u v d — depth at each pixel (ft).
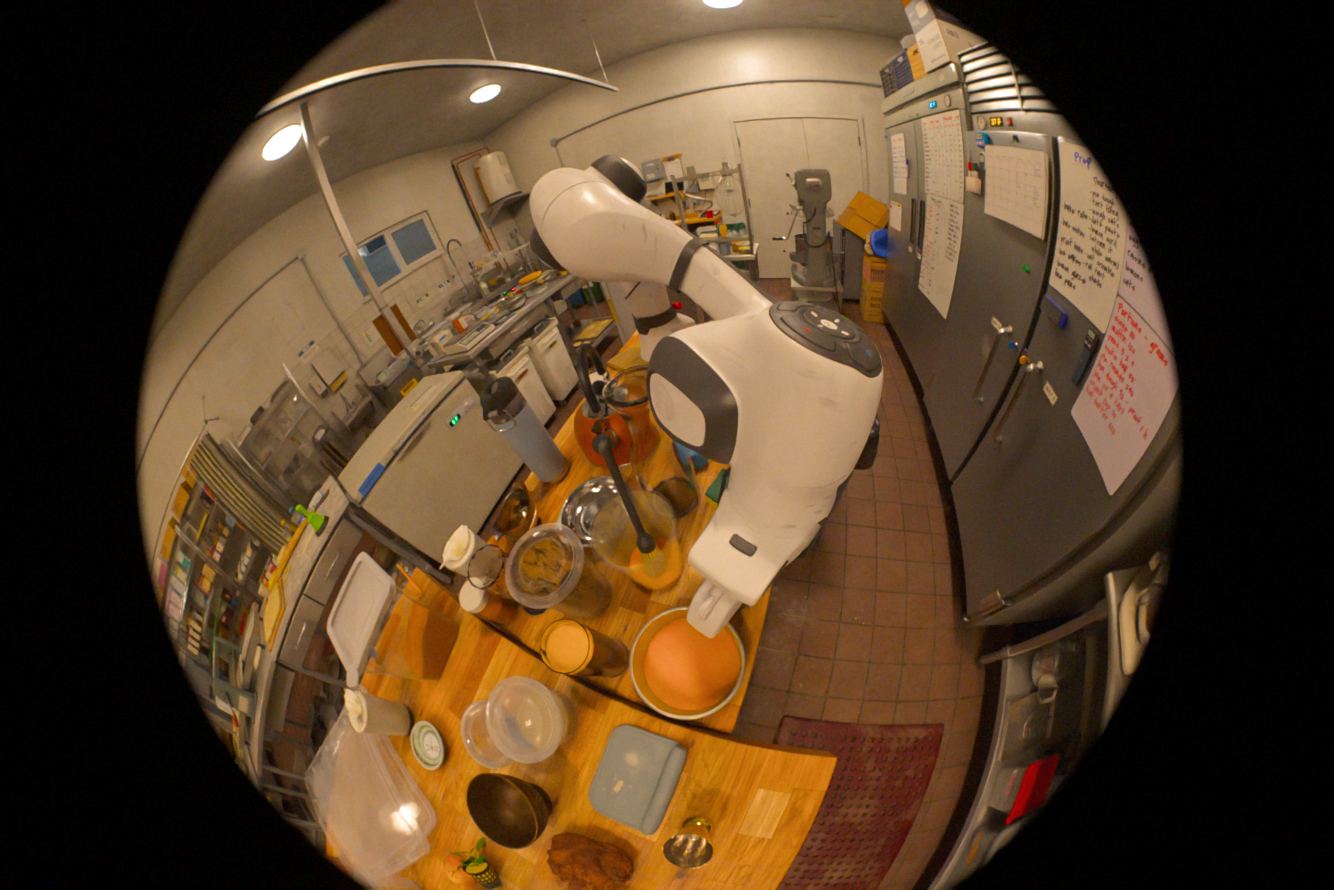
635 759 0.859
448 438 4.901
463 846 0.427
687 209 10.308
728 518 0.738
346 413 7.230
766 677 3.088
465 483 5.340
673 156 8.544
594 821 0.655
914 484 4.170
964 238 2.204
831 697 2.651
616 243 0.847
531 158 9.488
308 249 4.110
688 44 4.277
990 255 1.756
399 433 3.994
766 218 9.556
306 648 1.896
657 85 6.080
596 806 0.705
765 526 0.671
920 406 5.188
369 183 5.080
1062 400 1.053
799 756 0.737
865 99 4.069
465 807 0.641
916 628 2.788
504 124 7.920
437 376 5.258
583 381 1.686
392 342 4.958
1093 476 0.649
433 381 5.131
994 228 1.475
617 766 0.844
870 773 1.711
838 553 3.916
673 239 0.877
